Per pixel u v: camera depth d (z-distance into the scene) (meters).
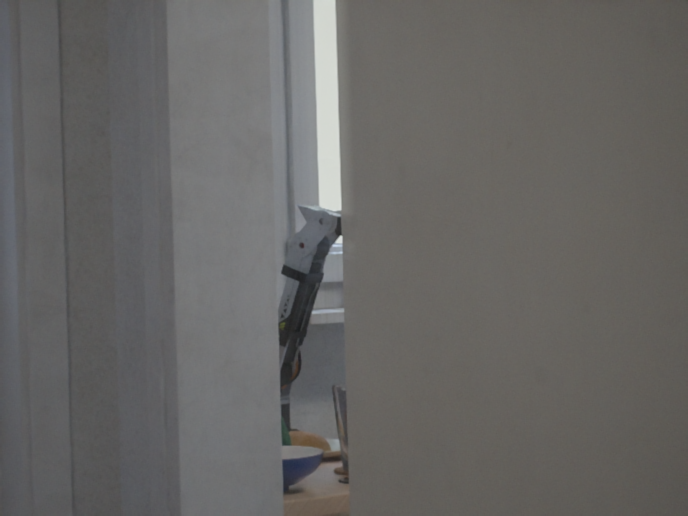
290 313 3.096
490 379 0.790
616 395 0.715
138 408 2.306
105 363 2.351
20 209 2.283
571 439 0.741
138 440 2.309
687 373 0.679
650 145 0.694
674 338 0.685
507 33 0.772
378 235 0.868
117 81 2.336
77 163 2.331
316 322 3.257
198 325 2.210
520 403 0.771
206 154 2.220
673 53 0.681
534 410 0.763
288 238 3.399
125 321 2.334
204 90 2.219
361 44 0.877
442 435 0.824
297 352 3.156
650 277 0.696
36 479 2.278
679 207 0.680
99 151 2.350
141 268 2.286
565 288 0.742
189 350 2.201
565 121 0.739
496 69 0.780
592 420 0.729
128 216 2.317
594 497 0.729
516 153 0.769
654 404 0.696
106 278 2.354
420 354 0.838
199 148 2.214
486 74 0.787
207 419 2.215
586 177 0.728
